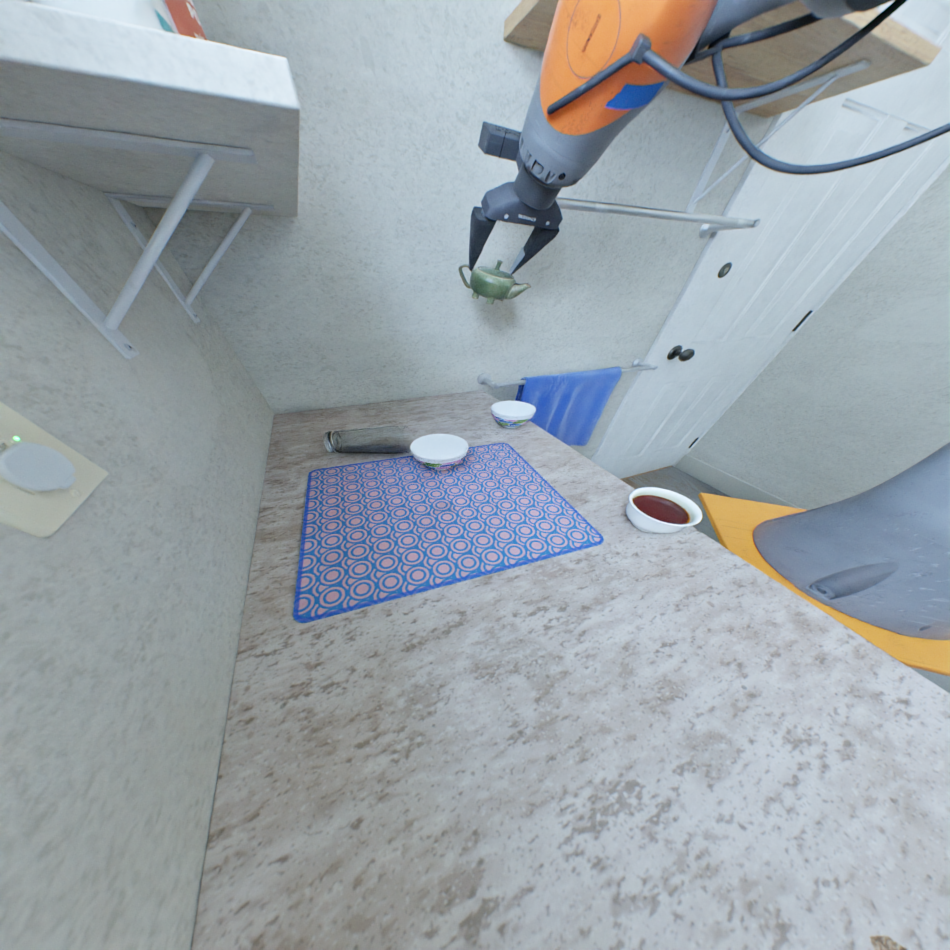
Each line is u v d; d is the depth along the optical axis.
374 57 0.381
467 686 0.240
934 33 0.592
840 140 0.683
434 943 0.148
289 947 0.146
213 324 0.510
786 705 0.232
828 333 1.133
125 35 0.121
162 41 0.124
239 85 0.138
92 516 0.178
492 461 0.521
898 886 0.164
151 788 0.155
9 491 0.138
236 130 0.173
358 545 0.358
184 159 0.220
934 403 0.980
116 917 0.125
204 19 0.325
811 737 0.216
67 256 0.236
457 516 0.403
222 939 0.148
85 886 0.119
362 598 0.300
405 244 0.540
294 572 0.327
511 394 0.917
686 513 0.368
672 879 0.164
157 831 0.151
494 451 0.550
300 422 0.648
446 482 0.467
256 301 0.525
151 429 0.258
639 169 0.582
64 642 0.142
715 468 1.664
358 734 0.214
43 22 0.114
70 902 0.114
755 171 0.652
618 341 0.909
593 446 1.344
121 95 0.139
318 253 0.506
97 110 0.153
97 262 0.269
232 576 0.294
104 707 0.148
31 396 0.169
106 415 0.216
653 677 0.247
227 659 0.245
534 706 0.229
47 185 0.243
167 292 0.384
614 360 0.967
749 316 1.043
